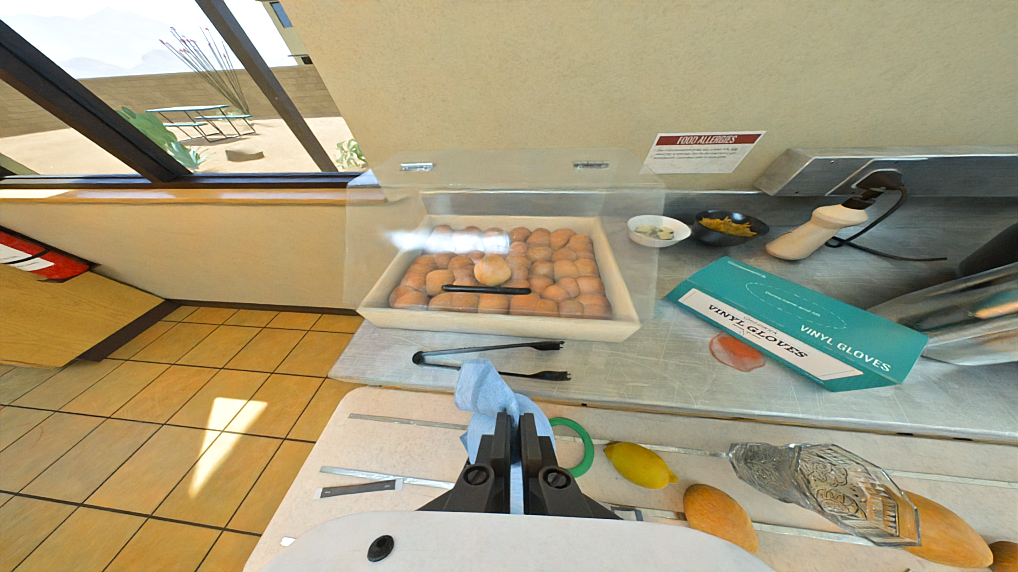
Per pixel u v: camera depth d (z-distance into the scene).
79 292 1.232
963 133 0.429
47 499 0.883
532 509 0.077
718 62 0.379
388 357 0.366
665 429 0.328
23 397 1.178
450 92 0.445
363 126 0.512
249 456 0.956
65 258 1.102
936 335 0.285
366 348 0.380
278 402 1.109
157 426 1.053
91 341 1.277
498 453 0.088
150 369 1.265
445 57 0.403
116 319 1.351
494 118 0.476
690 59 0.379
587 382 0.325
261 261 1.035
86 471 0.941
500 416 0.117
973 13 0.317
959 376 0.311
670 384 0.319
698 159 0.506
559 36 0.370
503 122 0.481
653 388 0.316
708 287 0.363
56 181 0.843
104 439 1.023
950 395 0.295
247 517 0.823
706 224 0.563
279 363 1.260
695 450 0.307
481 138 0.511
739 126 0.451
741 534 0.226
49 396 1.176
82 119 0.635
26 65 0.561
